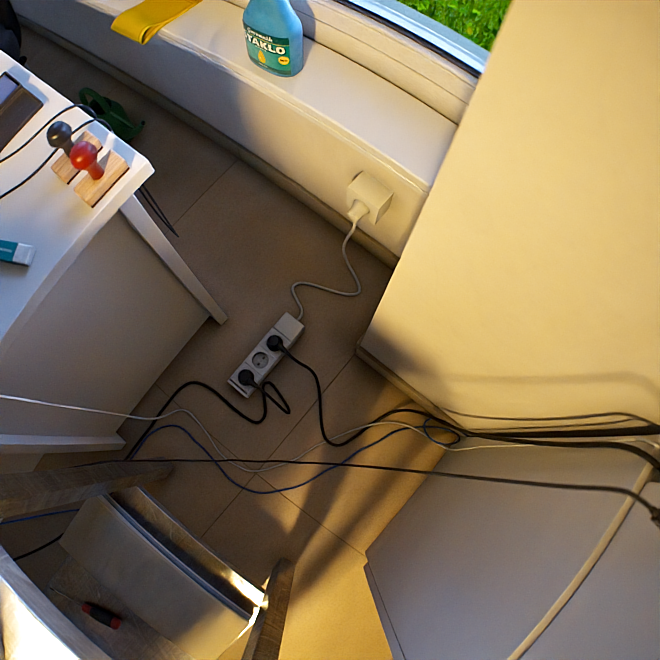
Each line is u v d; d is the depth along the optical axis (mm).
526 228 331
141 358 933
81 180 439
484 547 572
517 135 258
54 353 626
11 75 482
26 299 430
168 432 1123
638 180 212
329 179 1049
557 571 384
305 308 1199
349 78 694
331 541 1081
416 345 792
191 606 777
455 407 964
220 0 738
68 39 1311
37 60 1387
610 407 454
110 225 564
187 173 1272
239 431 1131
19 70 502
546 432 679
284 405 1148
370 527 1091
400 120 679
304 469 1117
